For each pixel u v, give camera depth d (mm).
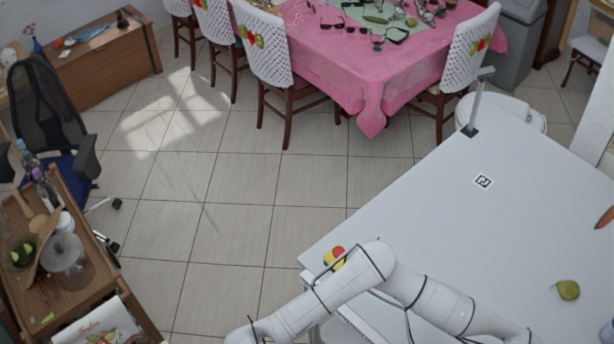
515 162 1796
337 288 930
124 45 3385
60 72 3126
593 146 1852
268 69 2685
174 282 2471
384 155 3056
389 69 2367
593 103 1752
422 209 1658
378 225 1618
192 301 2394
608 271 1438
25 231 1741
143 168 3045
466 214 1635
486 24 2457
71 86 3255
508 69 3346
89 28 3424
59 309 1508
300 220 2730
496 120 1963
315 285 987
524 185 1715
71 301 1532
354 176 2943
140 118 3389
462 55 2455
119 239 2665
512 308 1381
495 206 1654
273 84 2760
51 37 3409
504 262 1495
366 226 1617
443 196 1694
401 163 3005
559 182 1718
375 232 1599
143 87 3647
